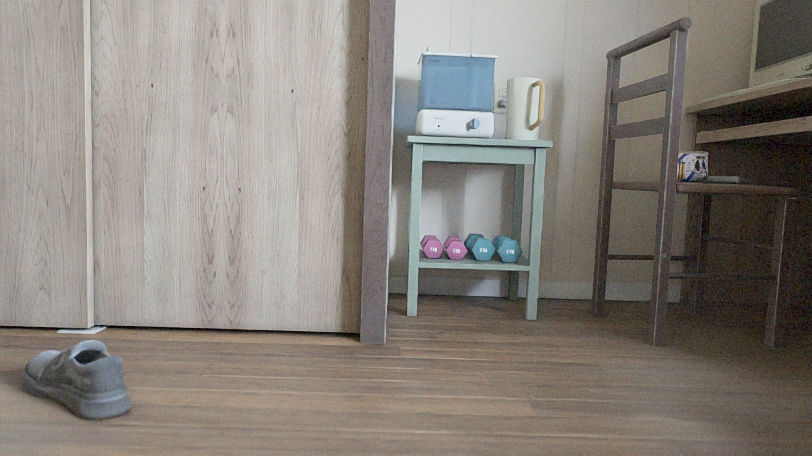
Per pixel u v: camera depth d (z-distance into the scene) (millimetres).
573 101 2135
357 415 1063
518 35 2110
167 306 1561
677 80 1522
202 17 1495
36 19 1453
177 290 1557
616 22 2111
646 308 2076
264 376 1248
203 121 1518
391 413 1078
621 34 2116
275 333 1584
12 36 1456
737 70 2134
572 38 2114
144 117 1515
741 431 1054
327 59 1509
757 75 1953
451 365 1367
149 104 1512
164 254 1548
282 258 1554
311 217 1546
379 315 1510
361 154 1533
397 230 2167
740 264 2151
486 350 1496
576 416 1095
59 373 1081
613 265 2192
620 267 2194
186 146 1523
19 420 993
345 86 1516
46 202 1494
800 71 1731
